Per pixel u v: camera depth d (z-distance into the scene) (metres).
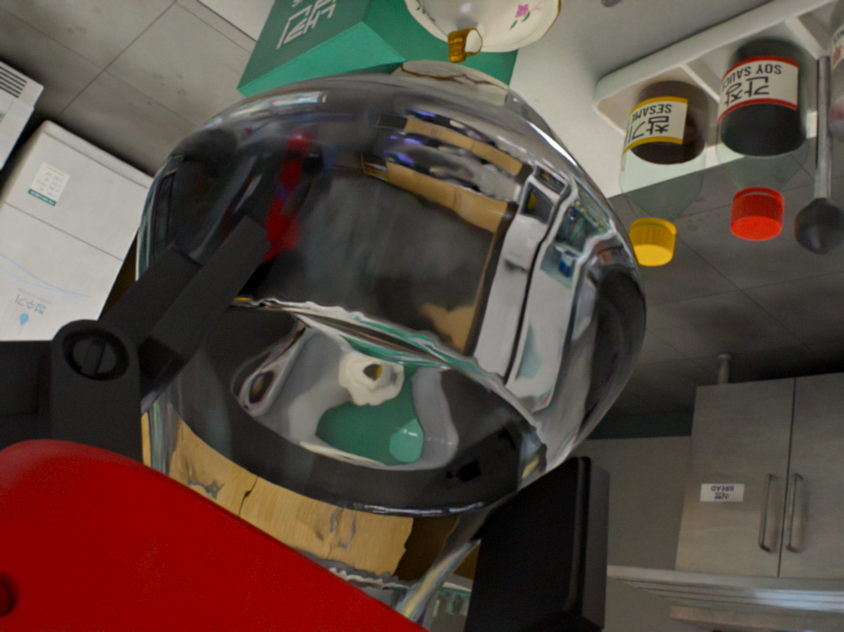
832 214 0.434
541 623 0.142
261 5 0.606
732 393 2.583
